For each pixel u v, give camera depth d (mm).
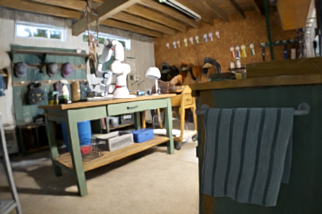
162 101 2326
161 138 2420
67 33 3486
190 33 4796
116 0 2578
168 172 1888
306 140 403
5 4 2241
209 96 570
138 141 2251
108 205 1309
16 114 2728
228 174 465
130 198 1413
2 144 927
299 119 412
